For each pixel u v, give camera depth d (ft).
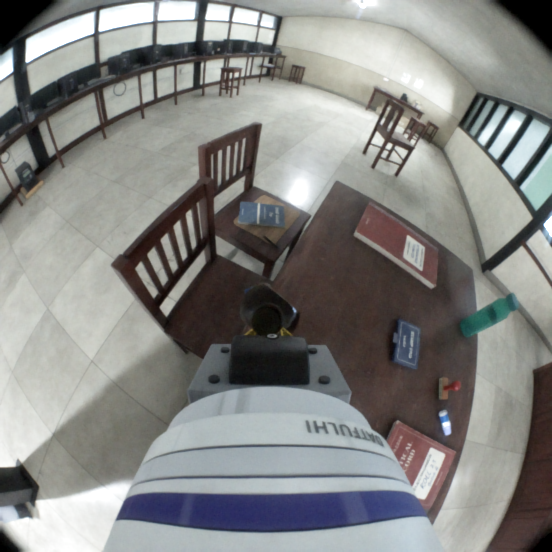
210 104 9.379
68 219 4.486
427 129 13.499
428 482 1.119
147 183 5.521
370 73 12.604
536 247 4.269
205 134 7.351
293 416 0.176
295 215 3.647
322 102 12.785
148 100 8.613
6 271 3.276
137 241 1.461
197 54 8.058
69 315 3.432
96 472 2.208
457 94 9.756
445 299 2.105
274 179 6.381
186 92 10.509
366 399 1.476
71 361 3.049
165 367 3.493
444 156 13.986
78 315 3.491
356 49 11.042
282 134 8.209
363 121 12.139
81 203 4.821
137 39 4.580
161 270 4.335
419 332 1.773
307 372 0.356
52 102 3.553
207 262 3.029
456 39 3.323
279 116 9.415
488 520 1.894
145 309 1.977
